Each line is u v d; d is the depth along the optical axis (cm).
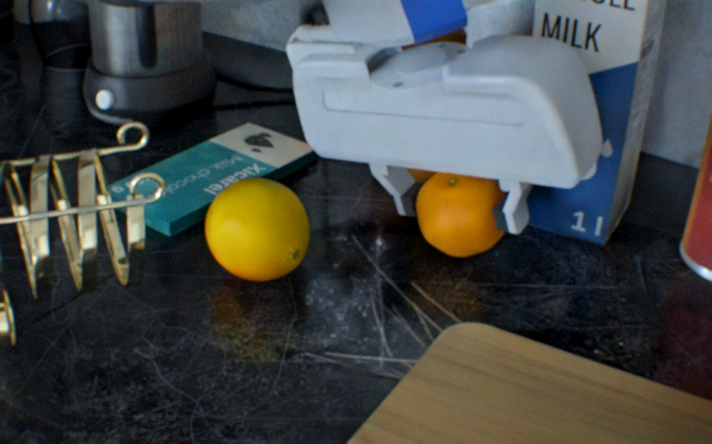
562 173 46.6
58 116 74.8
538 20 53.5
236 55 88.9
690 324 50.4
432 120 50.4
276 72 84.8
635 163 61.2
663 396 42.1
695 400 41.8
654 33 53.9
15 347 47.0
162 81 70.4
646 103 58.4
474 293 53.0
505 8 73.6
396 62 52.1
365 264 55.5
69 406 43.1
